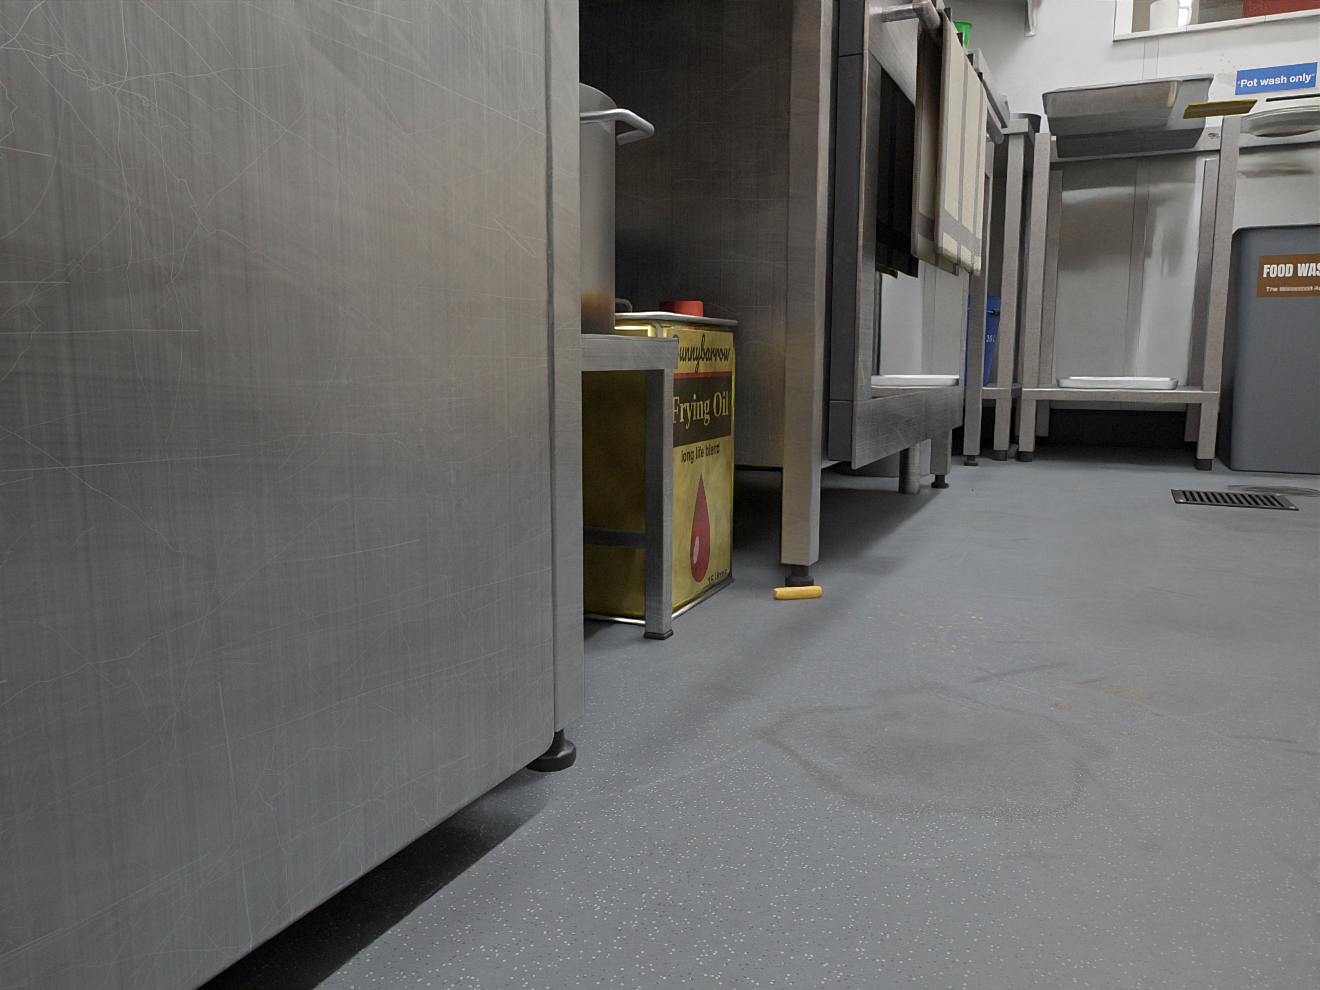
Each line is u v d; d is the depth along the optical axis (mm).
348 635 422
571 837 566
